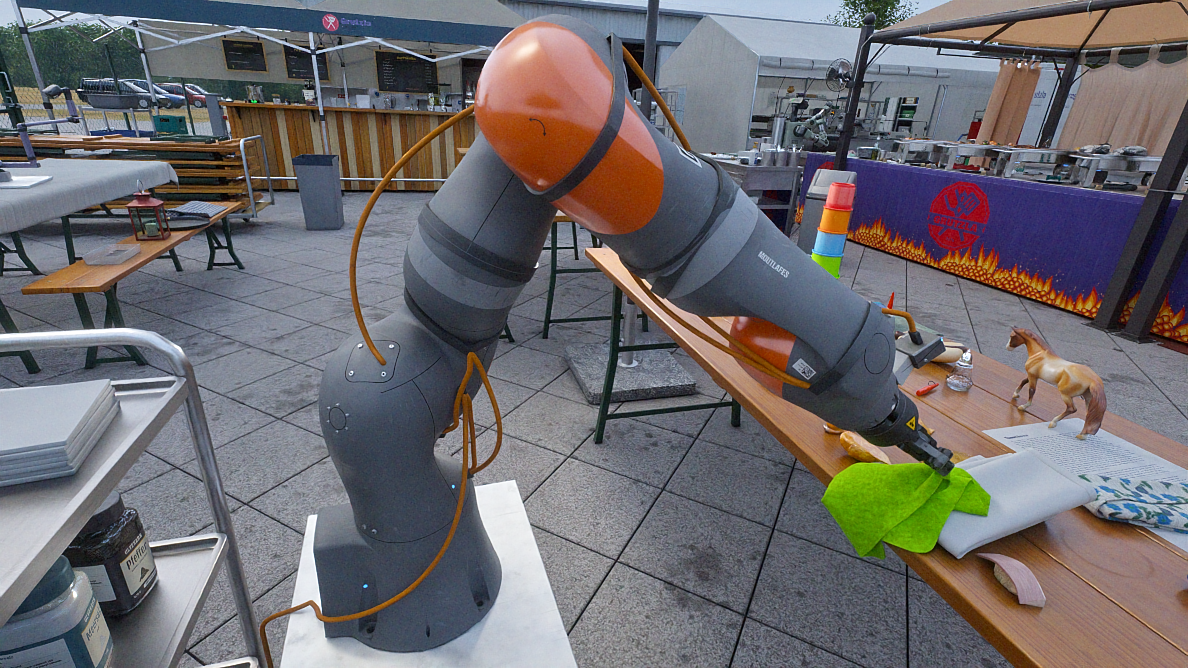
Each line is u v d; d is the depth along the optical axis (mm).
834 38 10317
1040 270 4332
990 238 4699
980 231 4779
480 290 583
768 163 5097
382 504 709
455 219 558
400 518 724
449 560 780
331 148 7730
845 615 1568
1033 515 740
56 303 3514
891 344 589
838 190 1604
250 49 9106
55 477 646
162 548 936
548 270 4693
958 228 4975
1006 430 1032
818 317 549
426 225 571
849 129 6103
